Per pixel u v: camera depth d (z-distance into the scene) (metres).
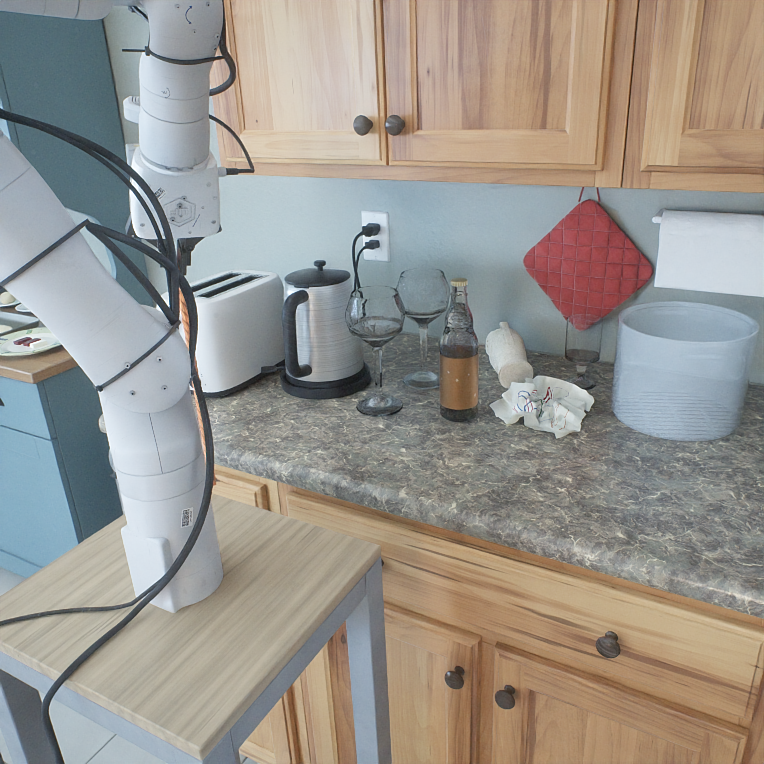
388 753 1.005
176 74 0.683
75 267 0.605
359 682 0.931
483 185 1.434
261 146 1.271
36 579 0.833
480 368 1.441
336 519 1.096
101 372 0.643
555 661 1.012
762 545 0.879
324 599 0.782
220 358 1.318
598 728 1.004
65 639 0.740
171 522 0.736
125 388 0.654
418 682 1.157
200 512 0.733
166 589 0.759
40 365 1.730
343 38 1.127
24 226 0.576
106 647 0.727
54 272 0.597
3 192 0.562
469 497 1.004
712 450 1.100
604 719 0.993
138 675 0.691
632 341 1.405
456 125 1.090
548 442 1.143
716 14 0.877
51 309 0.609
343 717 1.295
